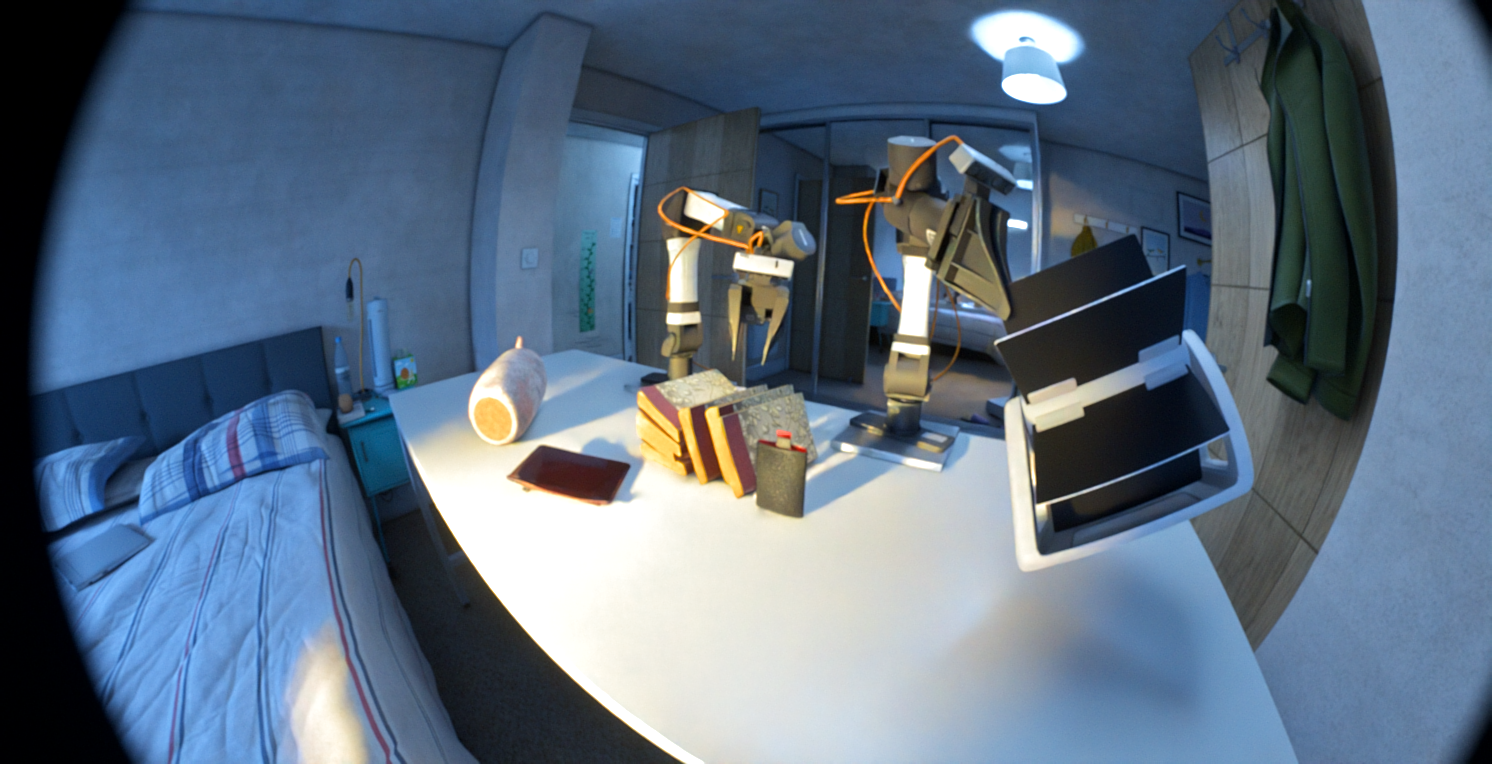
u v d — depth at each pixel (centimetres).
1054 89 136.7
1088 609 31.8
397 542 107.8
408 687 31.0
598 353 404.3
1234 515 50.2
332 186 71.0
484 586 108.8
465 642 80.0
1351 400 18.1
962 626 33.3
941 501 57.8
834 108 277.8
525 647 89.7
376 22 50.8
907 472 66.9
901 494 59.9
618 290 413.1
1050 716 20.1
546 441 66.9
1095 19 87.6
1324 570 12.4
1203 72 48.7
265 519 27.3
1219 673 15.6
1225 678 14.6
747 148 208.5
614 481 56.1
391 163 96.0
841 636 33.1
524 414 62.2
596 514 48.5
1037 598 35.5
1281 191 28.5
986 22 123.3
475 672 70.8
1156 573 33.9
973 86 200.3
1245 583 38.1
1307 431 30.2
